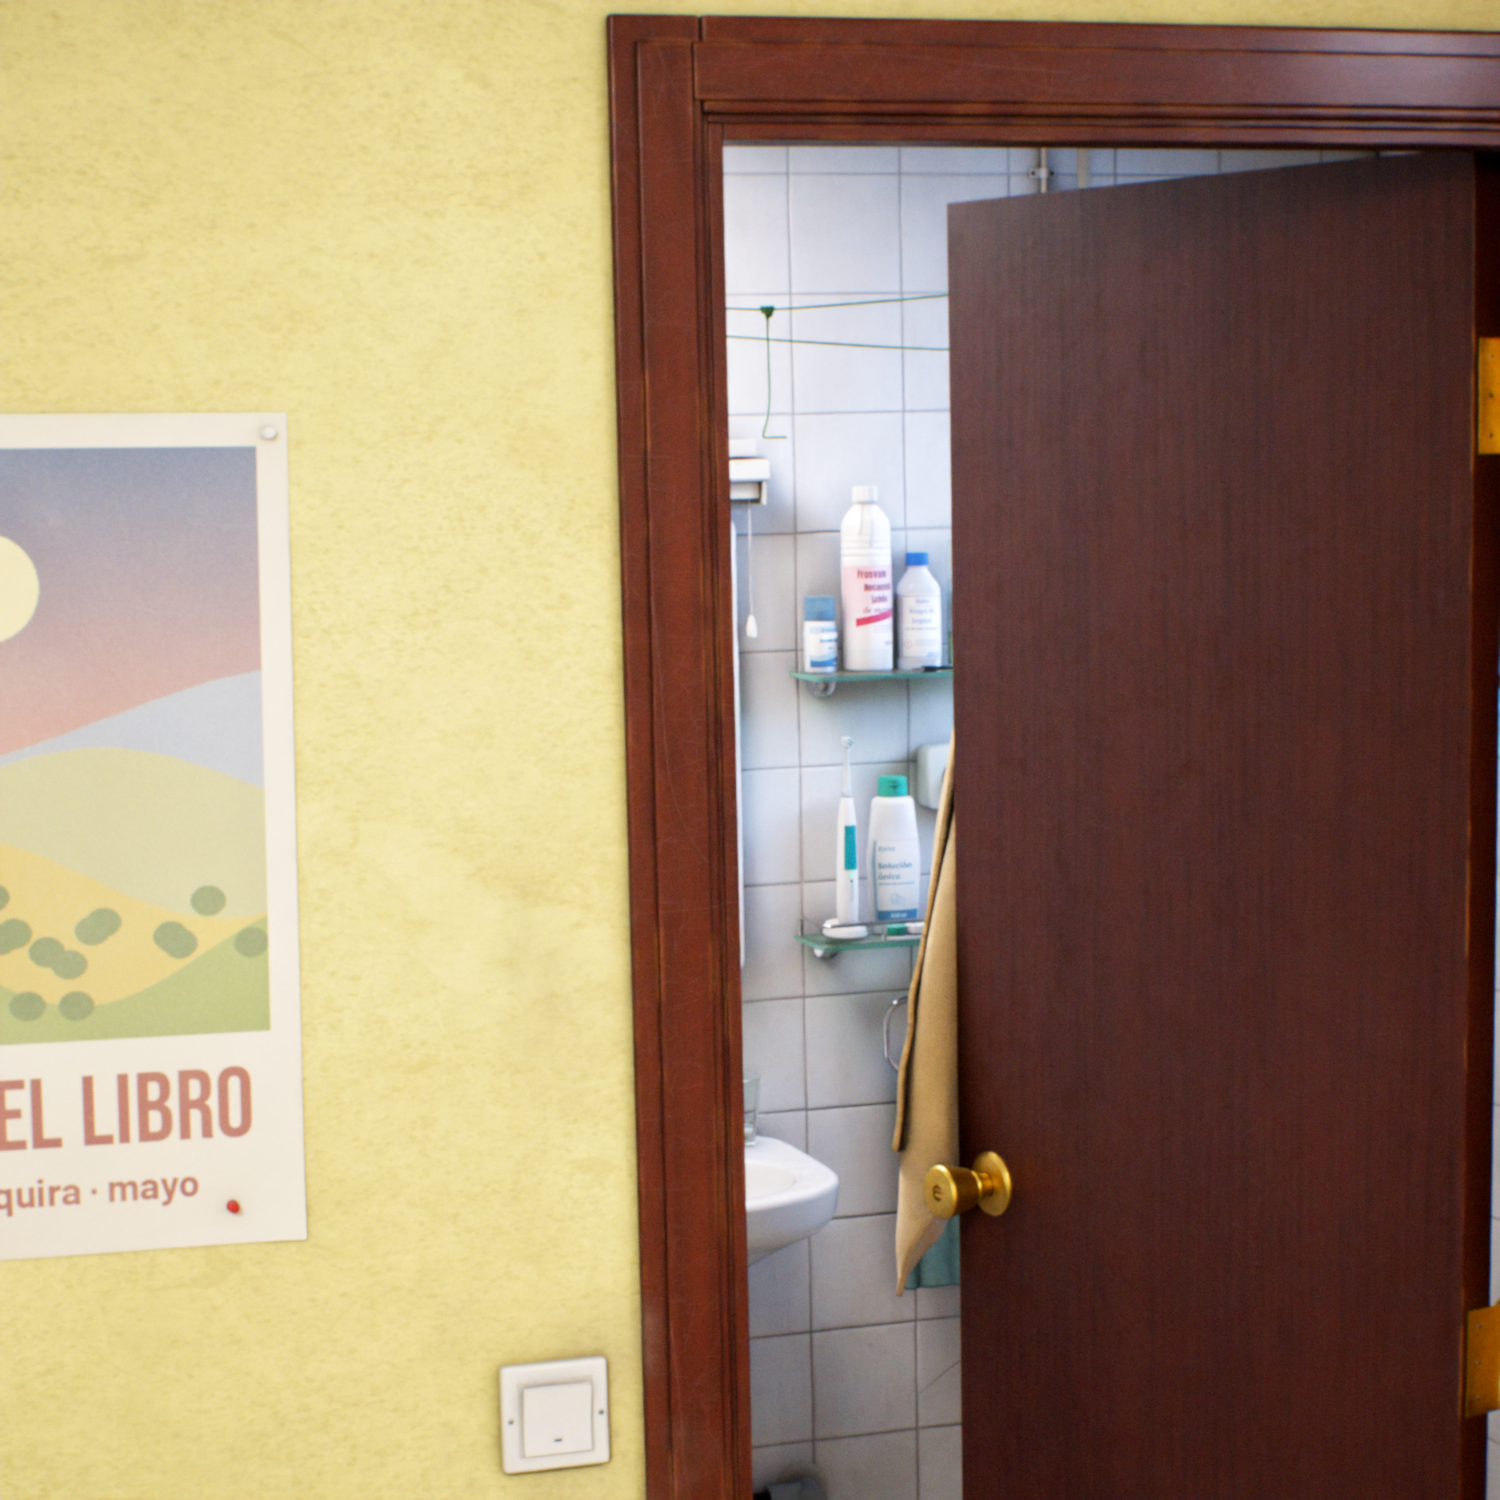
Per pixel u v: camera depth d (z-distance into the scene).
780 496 4.347
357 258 2.349
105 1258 2.399
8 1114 2.361
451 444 2.389
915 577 4.349
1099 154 4.412
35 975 2.352
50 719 2.329
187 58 2.293
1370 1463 2.981
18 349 2.287
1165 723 3.114
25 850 2.337
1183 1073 3.146
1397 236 2.792
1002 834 3.345
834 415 4.353
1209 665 3.053
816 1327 4.534
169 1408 2.429
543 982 2.469
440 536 2.396
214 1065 2.401
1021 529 3.267
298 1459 2.465
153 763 2.355
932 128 2.463
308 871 2.403
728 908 2.503
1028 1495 3.425
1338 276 2.856
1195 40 2.505
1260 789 3.012
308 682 2.383
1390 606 2.847
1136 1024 3.197
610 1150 2.504
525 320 2.392
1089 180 4.367
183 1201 2.409
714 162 2.416
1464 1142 2.840
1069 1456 3.359
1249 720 3.015
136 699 2.345
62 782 2.337
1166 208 3.035
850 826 4.350
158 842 2.364
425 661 2.406
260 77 2.310
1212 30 2.508
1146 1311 3.230
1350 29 2.543
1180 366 3.042
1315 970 2.976
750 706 4.376
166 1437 2.432
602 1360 2.514
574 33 2.372
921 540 4.416
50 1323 2.393
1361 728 2.893
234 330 2.330
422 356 2.373
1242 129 2.538
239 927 2.392
